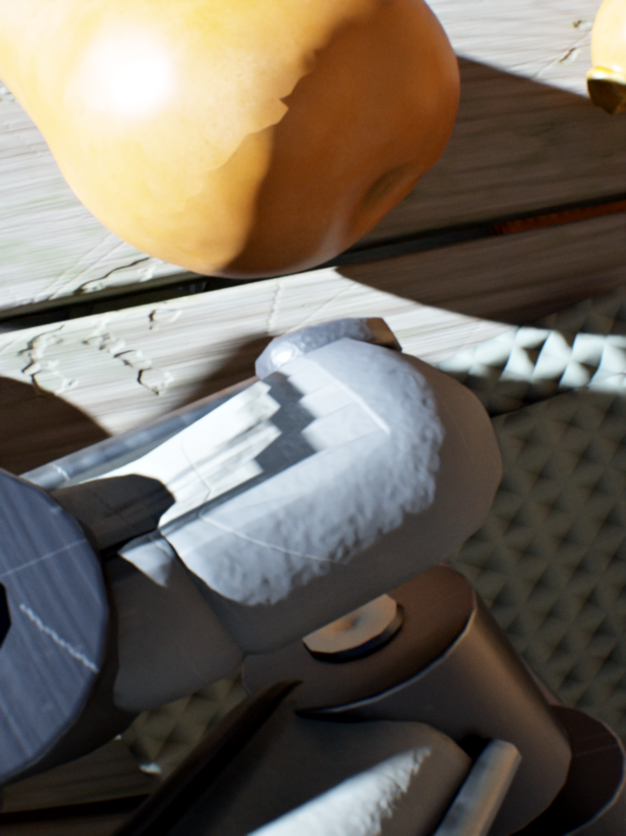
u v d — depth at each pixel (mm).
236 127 85
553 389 143
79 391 144
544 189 155
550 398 141
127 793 139
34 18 101
